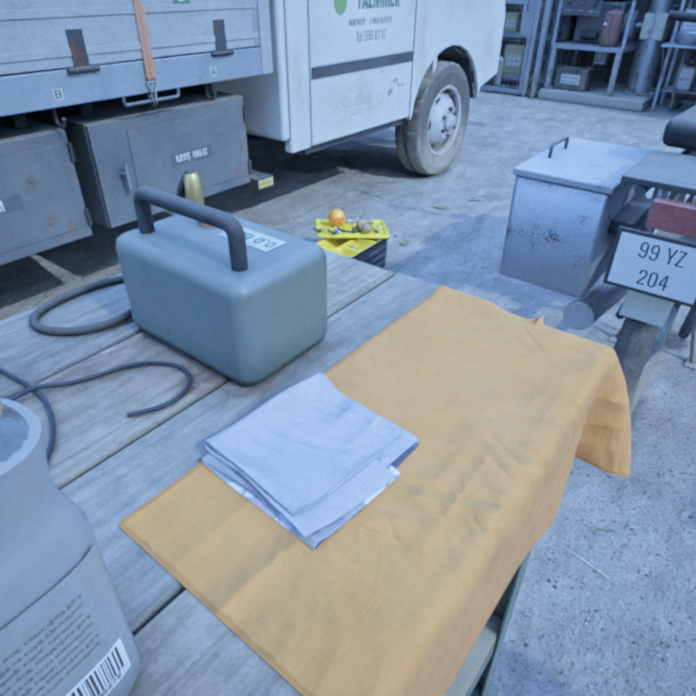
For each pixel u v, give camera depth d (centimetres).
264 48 220.2
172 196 53.0
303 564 39.4
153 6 178.9
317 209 322.3
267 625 35.7
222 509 43.3
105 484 45.4
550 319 222.3
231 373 55.1
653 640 115.7
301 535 41.1
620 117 538.1
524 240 148.3
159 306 58.0
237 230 49.0
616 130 492.7
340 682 32.8
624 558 131.8
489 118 527.4
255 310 50.9
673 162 128.9
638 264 123.6
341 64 263.0
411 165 362.7
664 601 122.9
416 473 46.7
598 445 67.6
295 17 231.9
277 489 42.9
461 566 39.3
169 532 41.5
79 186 187.6
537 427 51.3
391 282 75.4
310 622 35.9
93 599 26.6
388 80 297.2
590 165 142.9
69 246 275.5
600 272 153.5
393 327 65.7
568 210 137.7
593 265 142.6
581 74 588.7
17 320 66.3
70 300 70.4
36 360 59.6
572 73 593.5
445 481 46.0
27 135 170.9
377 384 56.6
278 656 34.1
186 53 194.3
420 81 321.5
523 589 124.8
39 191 177.6
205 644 34.8
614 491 148.8
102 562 27.3
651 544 135.2
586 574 128.1
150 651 34.4
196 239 57.0
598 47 561.8
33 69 158.2
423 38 309.2
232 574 38.7
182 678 33.1
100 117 192.2
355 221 263.5
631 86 588.4
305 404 52.0
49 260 262.0
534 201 142.0
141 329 63.9
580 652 113.4
